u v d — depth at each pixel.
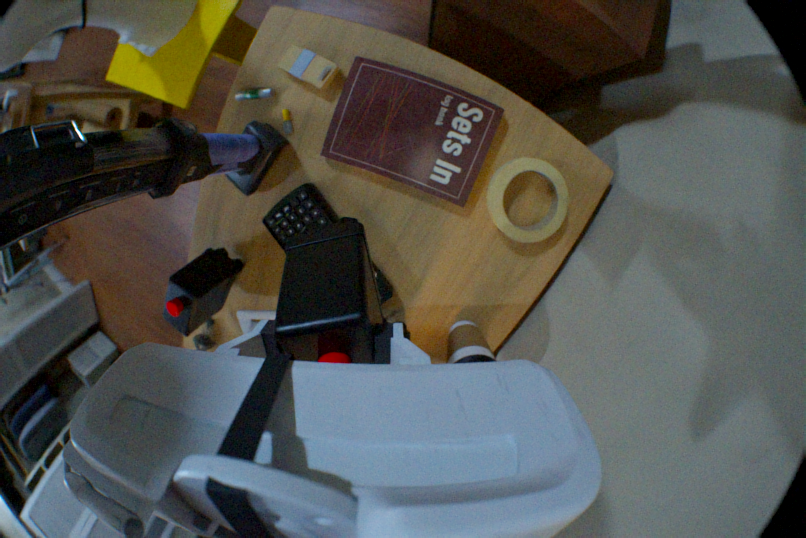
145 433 0.065
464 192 0.310
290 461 0.067
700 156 0.144
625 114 0.287
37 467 0.561
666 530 0.060
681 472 0.083
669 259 0.180
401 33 0.838
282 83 0.287
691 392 0.111
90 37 0.724
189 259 0.408
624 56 0.195
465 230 0.342
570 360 0.273
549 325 0.339
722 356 0.093
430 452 0.071
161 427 0.069
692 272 0.148
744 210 0.088
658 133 0.213
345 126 0.293
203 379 0.092
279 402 0.086
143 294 1.552
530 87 0.497
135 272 1.484
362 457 0.070
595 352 0.241
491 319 0.389
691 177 0.159
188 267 0.302
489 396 0.087
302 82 0.285
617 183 0.289
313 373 0.100
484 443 0.072
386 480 0.063
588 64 0.275
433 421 0.079
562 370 0.278
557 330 0.319
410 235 0.353
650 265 0.204
